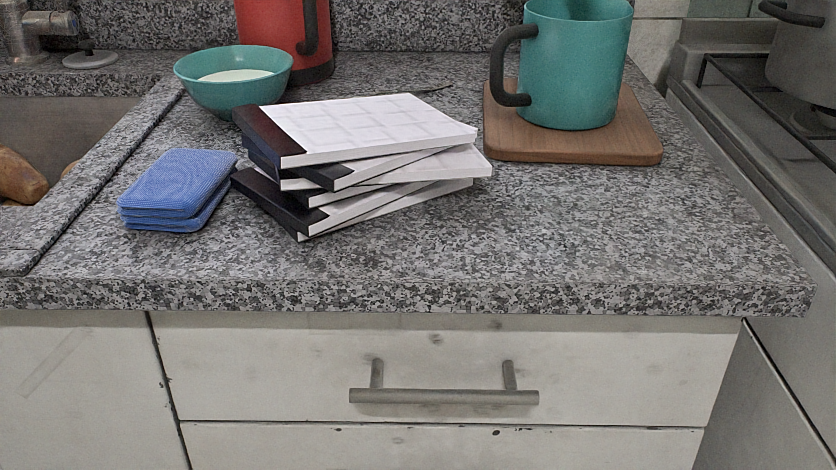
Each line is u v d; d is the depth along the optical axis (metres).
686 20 0.808
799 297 0.470
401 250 0.500
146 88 0.844
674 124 0.702
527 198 0.568
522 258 0.491
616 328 0.531
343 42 0.908
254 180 0.542
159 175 0.542
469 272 0.476
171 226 0.516
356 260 0.489
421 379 0.565
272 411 0.590
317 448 0.616
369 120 0.550
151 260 0.489
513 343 0.542
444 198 0.568
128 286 0.474
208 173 0.544
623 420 0.589
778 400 0.589
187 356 0.555
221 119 0.708
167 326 0.538
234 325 0.536
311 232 0.490
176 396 0.581
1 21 0.837
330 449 0.616
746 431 0.647
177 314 0.530
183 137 0.674
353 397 0.518
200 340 0.545
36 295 0.480
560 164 0.623
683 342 0.538
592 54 0.609
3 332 0.544
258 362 0.558
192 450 0.620
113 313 0.531
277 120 0.530
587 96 0.631
